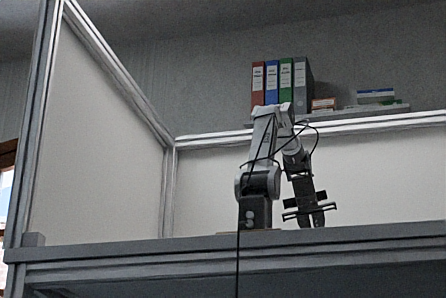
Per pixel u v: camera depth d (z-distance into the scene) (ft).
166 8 12.854
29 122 6.660
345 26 12.776
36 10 13.009
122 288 6.661
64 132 7.353
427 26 12.378
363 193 9.042
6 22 13.326
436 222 5.421
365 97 11.437
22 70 14.200
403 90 12.046
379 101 11.523
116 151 8.436
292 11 12.820
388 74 12.223
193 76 13.169
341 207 9.041
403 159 9.083
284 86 11.796
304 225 7.616
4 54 14.175
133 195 8.768
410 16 12.531
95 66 8.124
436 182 8.873
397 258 5.424
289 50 12.875
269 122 6.268
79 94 7.719
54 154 7.134
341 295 6.642
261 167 6.222
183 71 13.263
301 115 11.468
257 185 6.075
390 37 12.475
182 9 12.864
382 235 5.481
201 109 12.869
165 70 13.369
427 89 11.947
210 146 9.743
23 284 6.083
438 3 12.491
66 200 7.273
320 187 9.206
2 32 13.583
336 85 12.387
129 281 5.975
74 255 6.033
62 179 7.236
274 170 6.146
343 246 5.555
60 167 7.219
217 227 9.336
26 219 6.312
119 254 5.940
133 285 6.579
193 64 13.266
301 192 7.543
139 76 13.462
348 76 12.395
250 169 6.240
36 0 12.776
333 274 6.176
